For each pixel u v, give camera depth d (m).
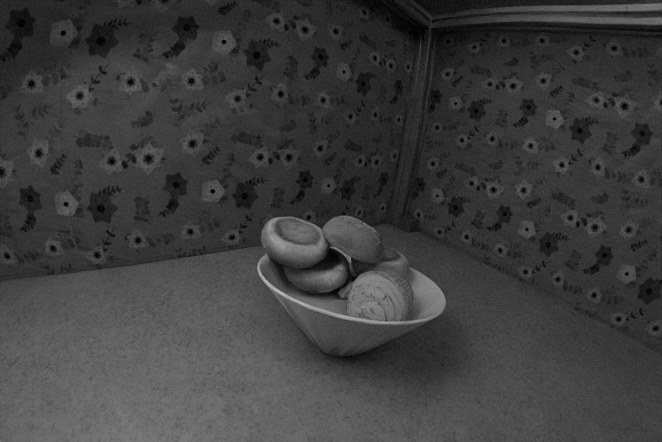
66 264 0.243
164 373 0.172
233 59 0.308
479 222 0.490
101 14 0.172
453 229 0.545
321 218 0.521
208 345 0.219
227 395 0.170
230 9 0.272
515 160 0.408
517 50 0.350
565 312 0.304
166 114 0.283
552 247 0.356
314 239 0.255
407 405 0.179
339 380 0.205
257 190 0.412
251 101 0.350
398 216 0.633
